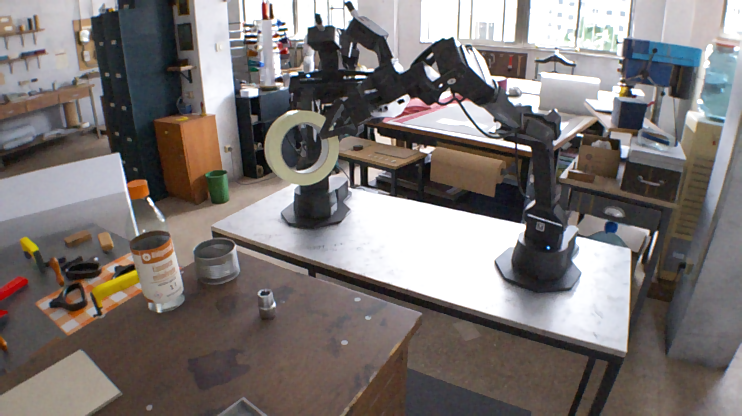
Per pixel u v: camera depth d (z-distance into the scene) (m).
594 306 0.904
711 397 1.661
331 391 0.599
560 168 2.979
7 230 1.280
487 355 2.036
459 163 2.155
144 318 0.734
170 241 0.731
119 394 0.563
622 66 1.937
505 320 0.880
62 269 1.039
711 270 1.688
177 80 3.658
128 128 3.462
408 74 0.559
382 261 1.089
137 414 0.537
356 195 1.481
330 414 0.561
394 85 0.565
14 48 4.964
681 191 2.126
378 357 0.664
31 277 1.006
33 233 1.341
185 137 3.414
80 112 6.096
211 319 0.741
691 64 1.796
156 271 0.713
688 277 1.902
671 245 2.248
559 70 5.568
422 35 6.351
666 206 1.610
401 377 0.809
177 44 3.582
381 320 0.747
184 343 0.680
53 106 5.734
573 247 1.129
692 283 1.805
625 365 1.915
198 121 3.496
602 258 1.090
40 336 0.799
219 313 0.757
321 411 0.565
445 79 0.531
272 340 0.696
